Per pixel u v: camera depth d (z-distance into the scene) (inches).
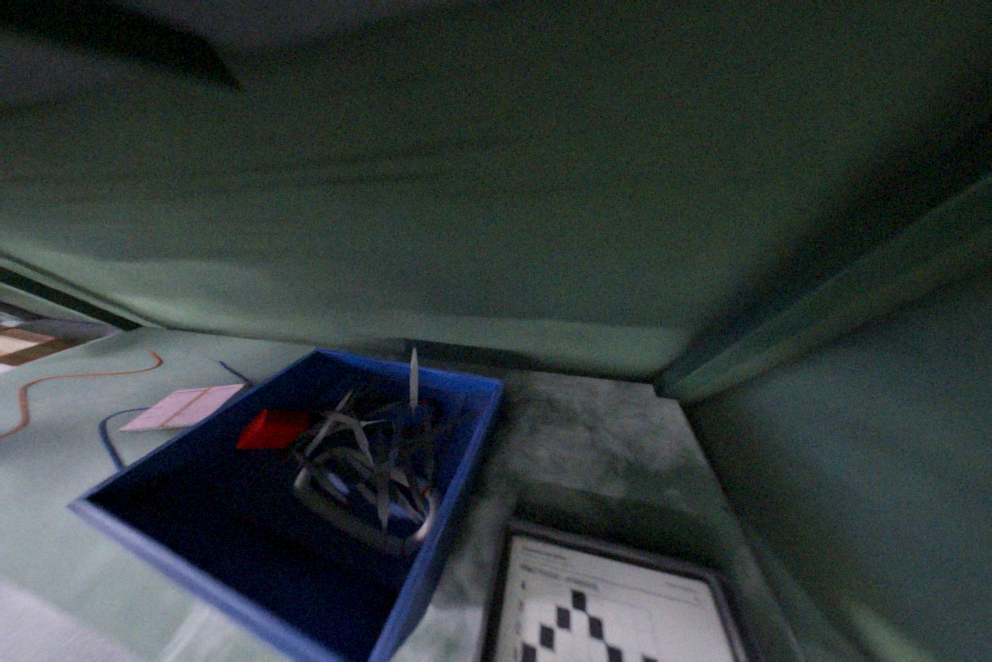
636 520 10.39
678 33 5.07
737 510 15.18
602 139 6.78
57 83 5.01
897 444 8.97
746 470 14.98
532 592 8.56
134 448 14.61
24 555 10.37
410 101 6.85
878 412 9.59
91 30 3.26
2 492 12.72
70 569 9.89
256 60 6.71
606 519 10.47
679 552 9.45
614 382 17.34
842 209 7.13
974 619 6.99
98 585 9.44
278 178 9.71
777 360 13.69
